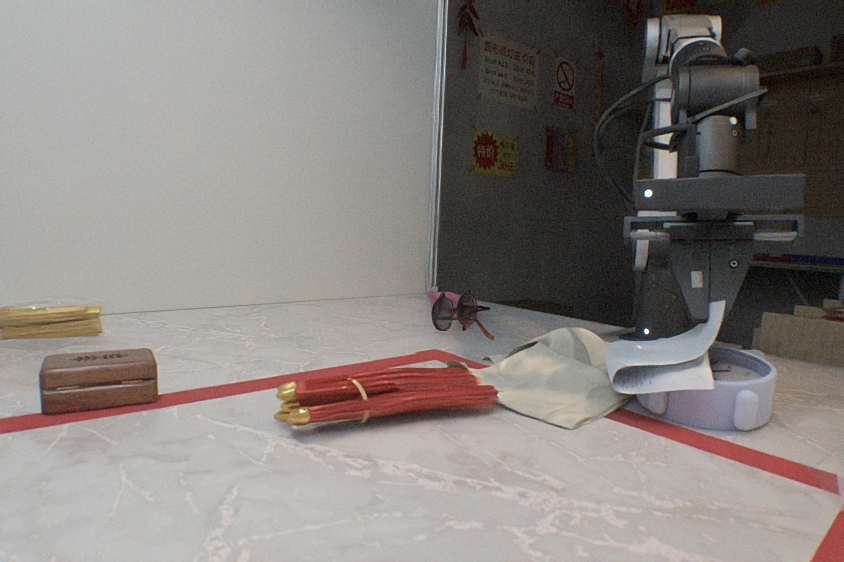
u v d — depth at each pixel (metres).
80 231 0.734
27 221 0.691
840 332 1.087
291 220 0.944
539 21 2.637
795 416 0.437
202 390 0.449
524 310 0.998
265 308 0.883
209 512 0.262
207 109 0.828
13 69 0.660
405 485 0.301
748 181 0.400
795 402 0.476
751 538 0.254
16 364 0.494
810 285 2.692
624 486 0.308
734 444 0.374
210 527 0.249
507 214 2.644
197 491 0.282
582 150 2.972
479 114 2.451
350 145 1.004
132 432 0.354
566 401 0.446
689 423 0.410
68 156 0.713
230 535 0.244
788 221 0.440
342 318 0.822
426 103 1.110
